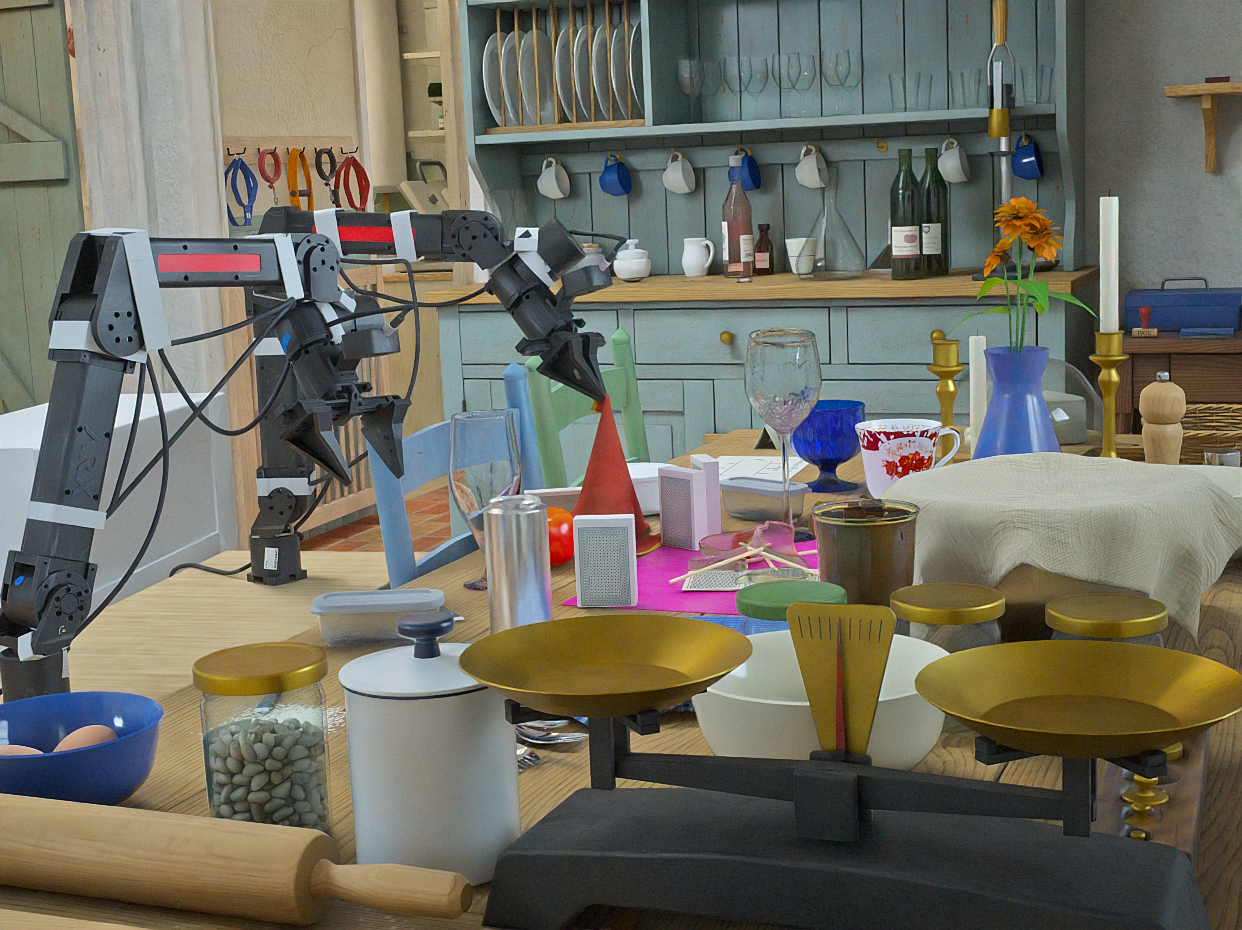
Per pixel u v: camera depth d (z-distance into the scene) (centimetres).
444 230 211.2
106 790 120.7
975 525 149.7
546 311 210.0
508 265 211.9
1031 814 95.1
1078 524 146.8
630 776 103.9
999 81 390.2
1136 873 94.6
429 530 617.6
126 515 341.1
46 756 117.6
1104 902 90.9
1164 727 92.8
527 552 157.5
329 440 181.4
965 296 396.1
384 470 199.5
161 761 137.0
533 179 480.6
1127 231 428.3
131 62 517.3
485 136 453.0
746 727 117.7
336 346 187.4
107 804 121.7
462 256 211.0
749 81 453.5
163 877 106.0
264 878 103.3
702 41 456.5
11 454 312.7
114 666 183.3
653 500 224.5
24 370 541.6
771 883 96.4
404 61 1008.6
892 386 405.6
